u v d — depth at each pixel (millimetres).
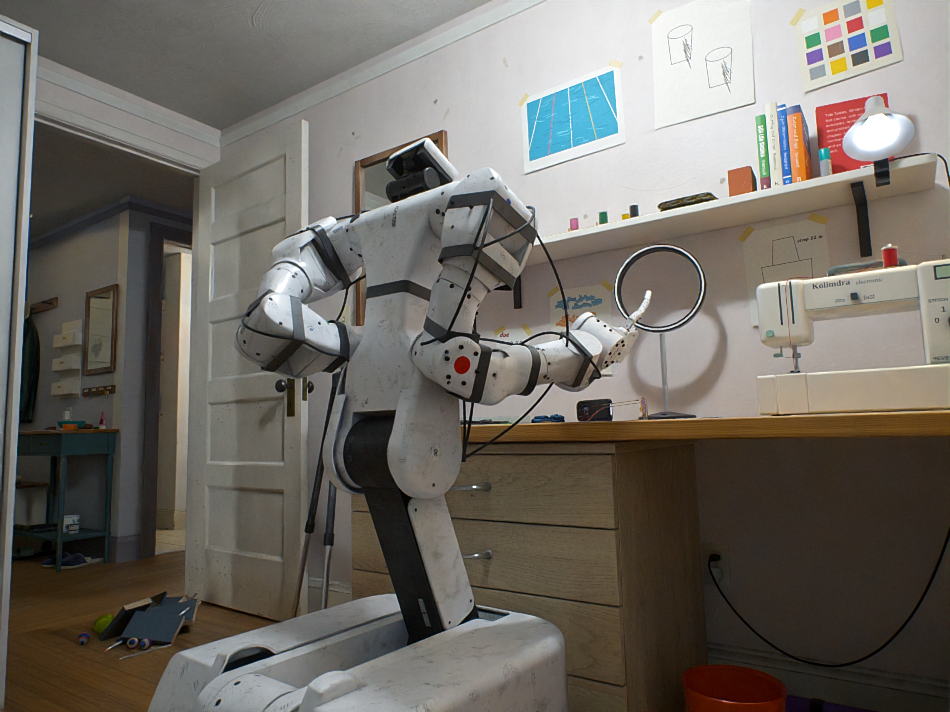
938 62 1519
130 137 2826
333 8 2320
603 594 1260
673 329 1707
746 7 1784
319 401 2661
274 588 2516
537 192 2130
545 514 1346
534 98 2164
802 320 1305
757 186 1733
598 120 2019
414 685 906
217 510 2822
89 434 3761
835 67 1642
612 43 2013
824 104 1653
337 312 2639
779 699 1149
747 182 1615
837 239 1613
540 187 2125
